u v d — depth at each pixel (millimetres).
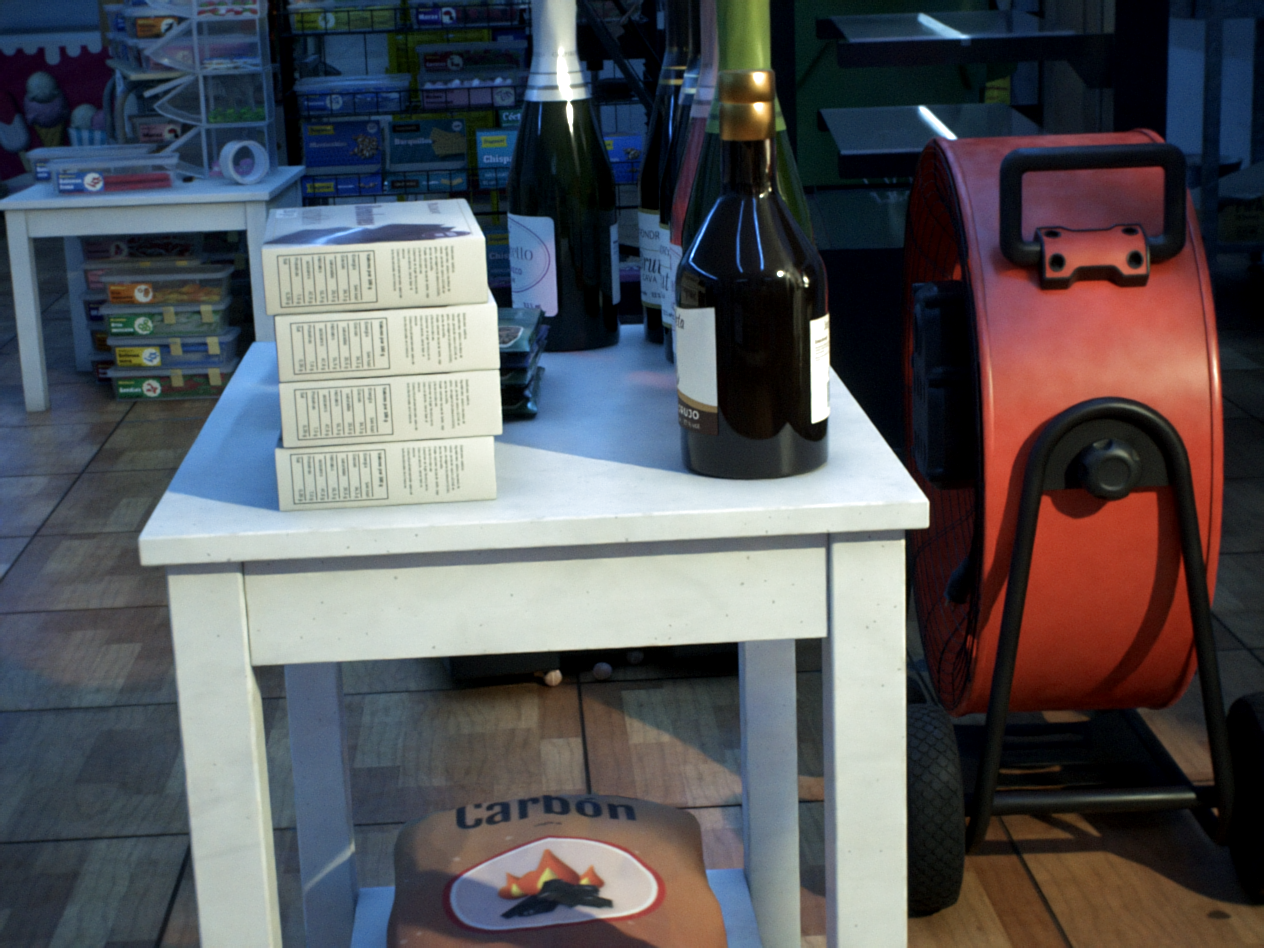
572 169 1767
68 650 3224
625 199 8031
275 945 1394
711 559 1336
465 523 1308
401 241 1314
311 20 5327
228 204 4729
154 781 2715
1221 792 2233
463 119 5508
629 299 5459
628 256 6468
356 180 5403
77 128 8146
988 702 2224
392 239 1321
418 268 1318
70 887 2422
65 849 2523
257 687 1369
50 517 3965
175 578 1321
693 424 1386
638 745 2771
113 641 3257
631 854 1762
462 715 2899
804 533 1318
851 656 1351
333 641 1339
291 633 1336
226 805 1358
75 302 5226
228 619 1328
